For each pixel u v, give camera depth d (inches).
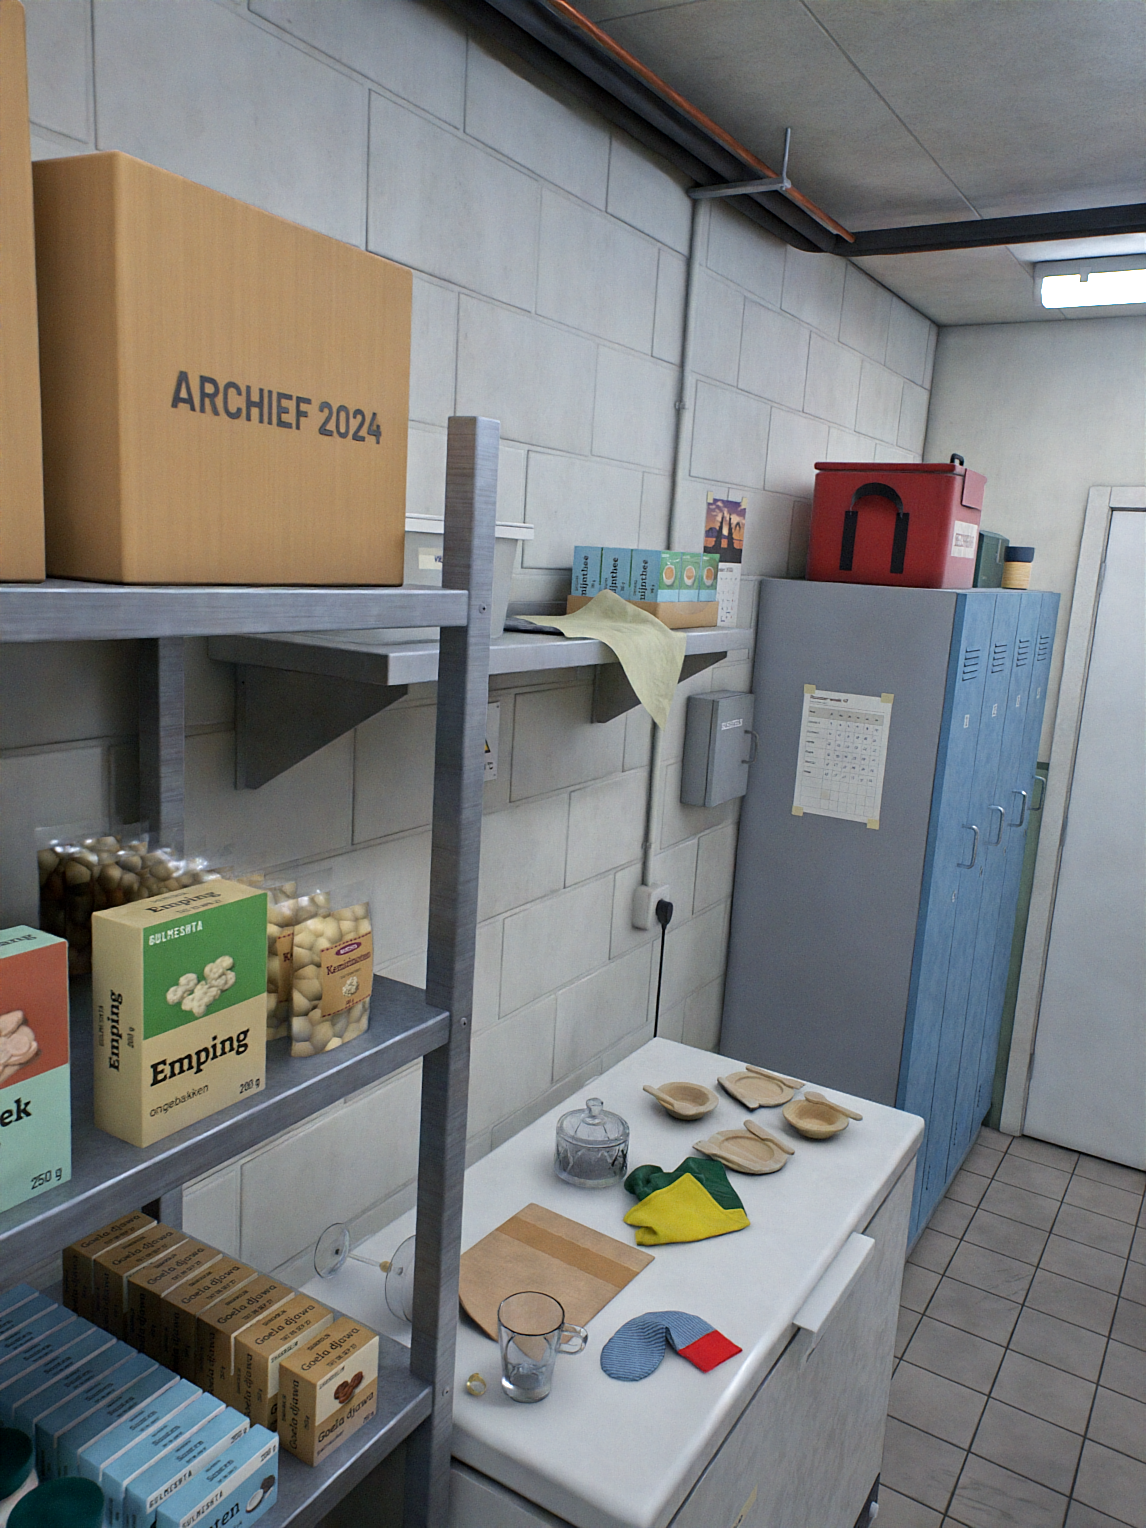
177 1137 33.61
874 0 63.59
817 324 112.39
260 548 33.61
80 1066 37.61
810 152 87.02
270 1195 64.11
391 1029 41.75
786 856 111.81
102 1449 39.30
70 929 44.68
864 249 102.20
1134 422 136.15
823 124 81.42
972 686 107.13
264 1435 40.22
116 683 50.64
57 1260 52.83
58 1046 30.21
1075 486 140.21
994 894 132.36
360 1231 71.60
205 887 35.63
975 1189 139.60
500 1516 51.69
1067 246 107.96
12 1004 28.89
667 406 89.33
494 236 68.27
